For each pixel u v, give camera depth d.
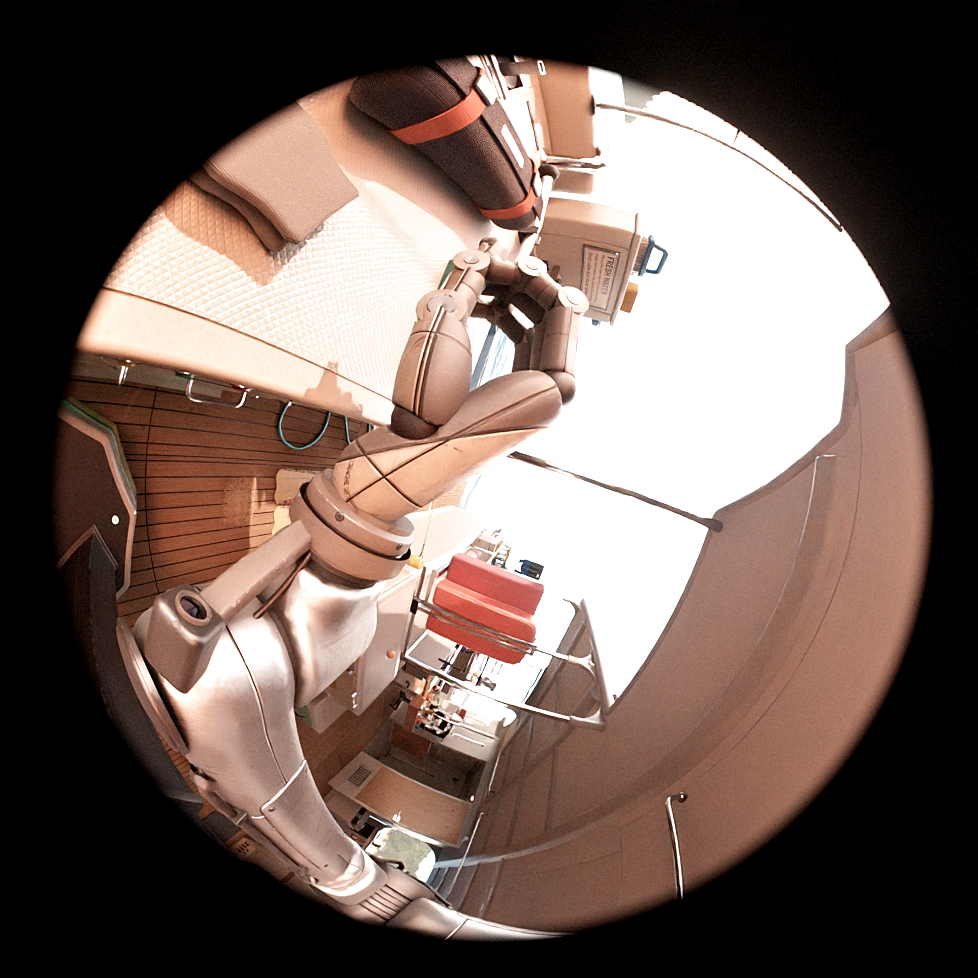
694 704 0.616
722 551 0.892
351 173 0.055
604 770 0.823
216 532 0.636
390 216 0.106
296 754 0.055
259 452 0.773
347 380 0.162
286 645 0.072
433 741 3.119
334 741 1.683
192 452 0.477
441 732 3.134
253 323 0.076
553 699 2.307
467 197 0.152
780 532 0.548
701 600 0.923
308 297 0.098
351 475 0.087
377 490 0.089
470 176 0.103
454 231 0.173
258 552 0.062
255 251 0.050
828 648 0.180
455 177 0.106
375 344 0.170
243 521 0.765
